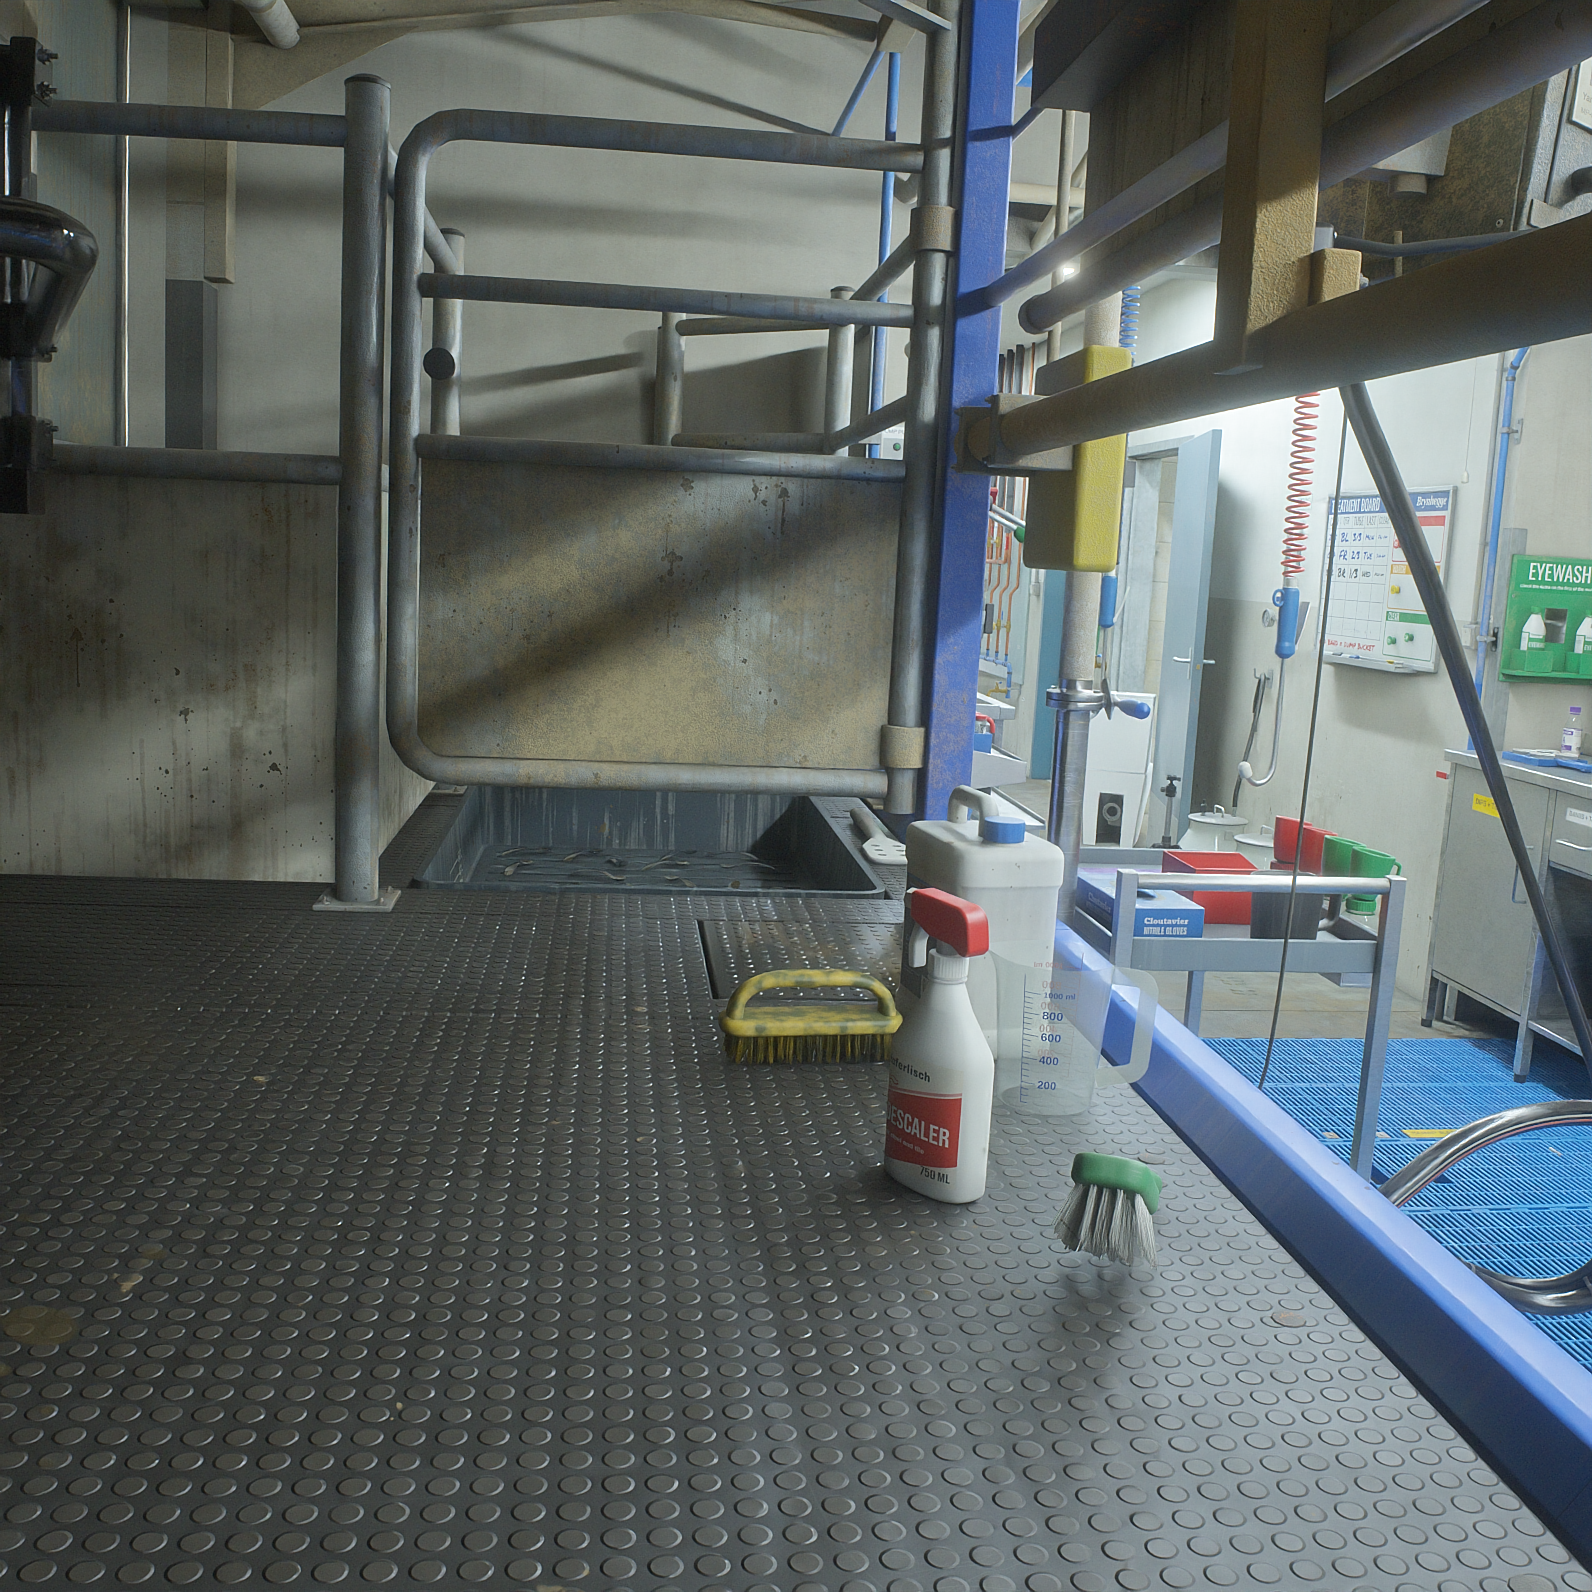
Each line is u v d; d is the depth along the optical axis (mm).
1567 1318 2924
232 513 2105
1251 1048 4556
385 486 2255
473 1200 1235
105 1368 950
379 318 2072
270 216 4123
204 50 3897
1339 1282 1141
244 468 2079
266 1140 1332
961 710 2236
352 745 2149
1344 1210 1194
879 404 3389
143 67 3886
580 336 4272
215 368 4155
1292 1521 856
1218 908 2440
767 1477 879
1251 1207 1297
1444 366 5099
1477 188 1273
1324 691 5941
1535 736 4804
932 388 2167
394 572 2127
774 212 4276
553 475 2147
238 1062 1524
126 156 3958
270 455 2087
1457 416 5013
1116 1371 1016
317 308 4178
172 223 3959
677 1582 782
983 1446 921
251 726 2155
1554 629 4737
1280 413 6402
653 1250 1164
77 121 1982
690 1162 1337
